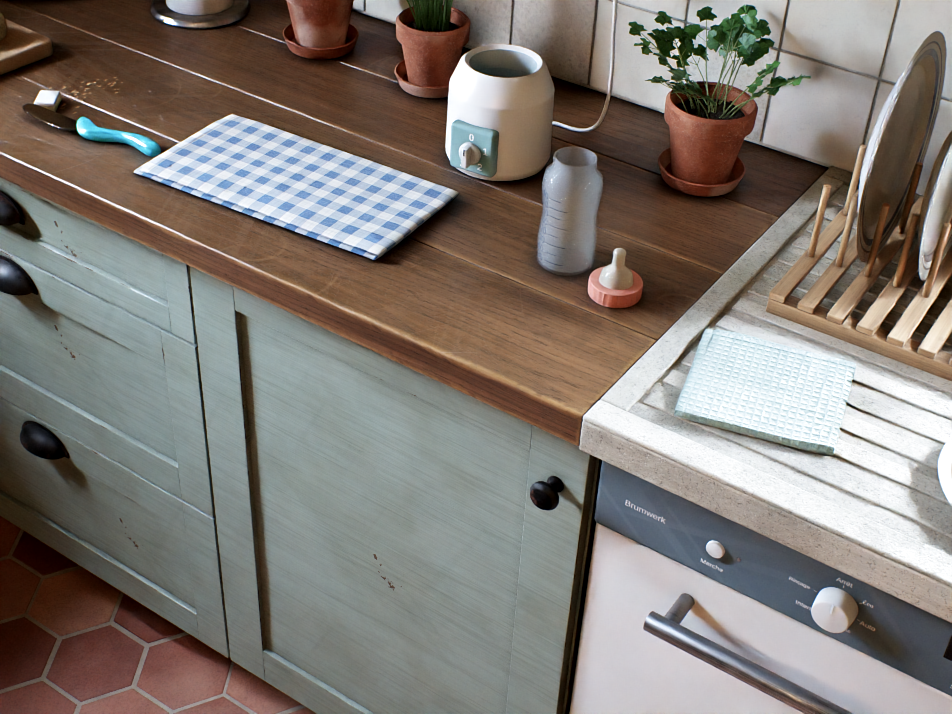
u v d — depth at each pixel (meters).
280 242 1.488
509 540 1.503
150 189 1.567
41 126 1.677
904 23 1.532
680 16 1.693
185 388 1.718
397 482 1.570
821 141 1.666
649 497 1.332
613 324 1.391
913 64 1.326
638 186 1.623
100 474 1.966
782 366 1.327
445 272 1.455
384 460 1.563
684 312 1.415
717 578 1.333
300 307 1.433
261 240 1.490
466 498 1.510
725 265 1.491
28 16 1.939
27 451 2.082
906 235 1.387
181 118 1.710
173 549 1.968
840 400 1.289
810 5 1.587
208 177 1.569
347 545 1.697
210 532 1.864
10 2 1.976
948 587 1.116
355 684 1.858
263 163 1.602
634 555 1.396
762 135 1.715
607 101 1.672
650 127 1.748
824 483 1.210
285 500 1.728
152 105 1.735
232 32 1.926
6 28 1.822
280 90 1.786
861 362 1.359
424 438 1.500
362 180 1.581
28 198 1.723
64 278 1.754
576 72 1.827
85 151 1.631
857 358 1.365
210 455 1.763
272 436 1.672
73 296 1.763
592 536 1.451
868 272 1.430
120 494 1.977
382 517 1.623
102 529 2.067
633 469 1.259
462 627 1.641
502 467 1.448
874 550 1.141
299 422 1.624
